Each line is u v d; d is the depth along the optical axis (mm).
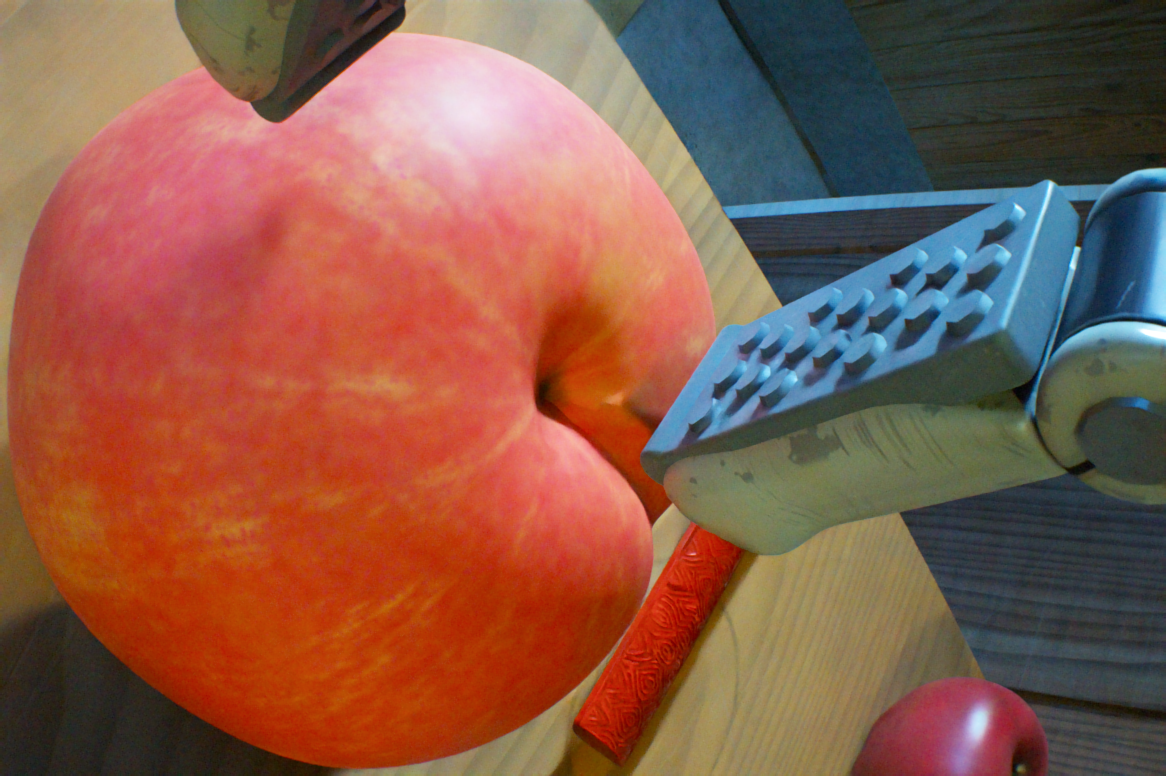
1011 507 479
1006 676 420
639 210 100
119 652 89
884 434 56
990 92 1657
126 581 79
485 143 85
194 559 75
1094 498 453
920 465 57
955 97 1710
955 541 481
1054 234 52
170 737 135
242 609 77
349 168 78
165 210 76
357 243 76
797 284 678
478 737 95
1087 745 379
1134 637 392
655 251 101
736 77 1840
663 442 75
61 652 122
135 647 85
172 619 79
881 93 1791
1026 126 1680
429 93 84
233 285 73
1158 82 1432
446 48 93
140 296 73
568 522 89
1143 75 1438
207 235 74
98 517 76
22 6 111
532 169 87
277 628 78
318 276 75
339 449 75
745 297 242
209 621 78
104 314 74
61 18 116
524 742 192
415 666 82
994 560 461
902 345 55
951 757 263
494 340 83
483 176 83
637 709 203
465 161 82
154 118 84
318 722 84
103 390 73
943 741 268
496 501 83
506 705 92
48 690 120
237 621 78
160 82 129
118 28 123
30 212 116
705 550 220
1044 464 52
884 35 1666
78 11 118
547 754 197
